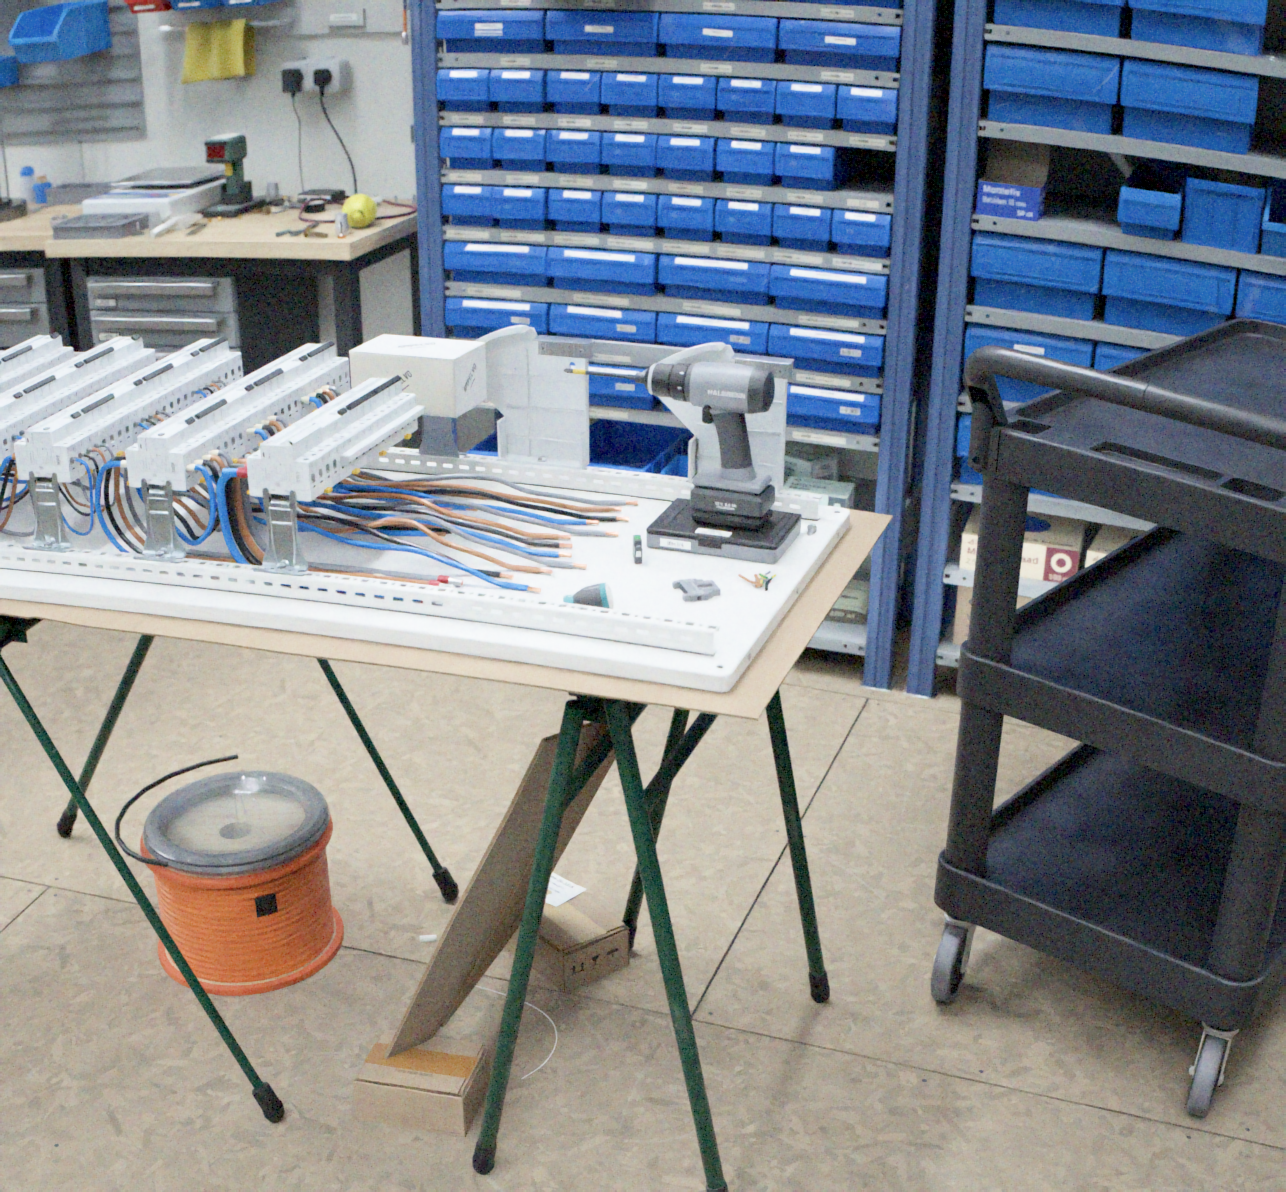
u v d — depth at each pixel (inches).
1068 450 87.34
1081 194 132.17
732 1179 98.56
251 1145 100.59
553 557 84.46
